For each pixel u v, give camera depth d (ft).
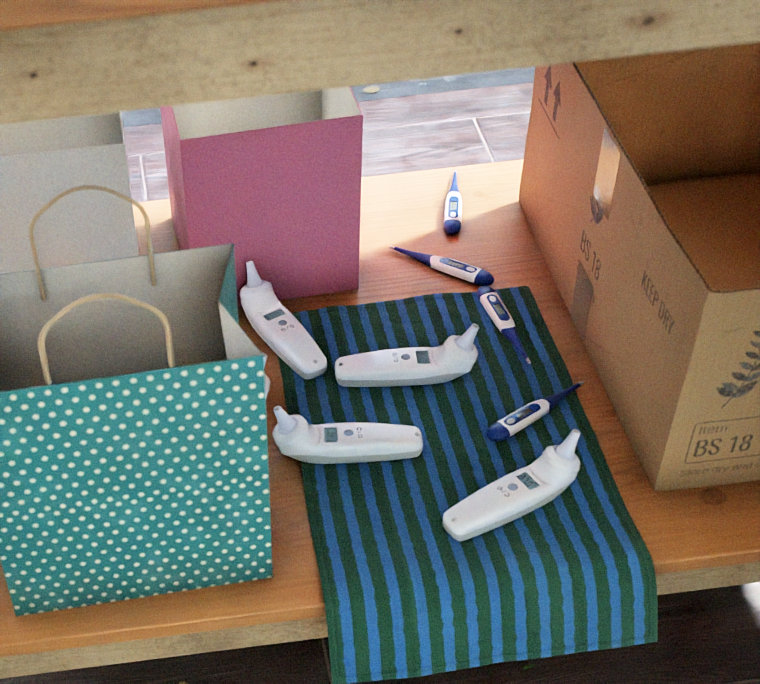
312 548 4.106
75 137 5.018
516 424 4.364
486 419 4.442
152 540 3.828
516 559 4.010
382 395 4.549
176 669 4.836
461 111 7.258
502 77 7.449
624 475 4.247
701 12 2.750
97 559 3.852
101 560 3.858
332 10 2.650
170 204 5.248
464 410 4.474
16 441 3.462
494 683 4.724
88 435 3.486
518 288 4.900
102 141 5.044
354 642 3.976
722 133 5.148
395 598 3.955
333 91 4.806
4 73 2.665
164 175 6.985
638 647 4.798
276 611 3.951
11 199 4.476
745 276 4.789
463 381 4.575
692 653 4.768
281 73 2.738
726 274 4.802
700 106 5.048
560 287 4.866
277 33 2.672
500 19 2.708
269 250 4.757
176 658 4.869
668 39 2.787
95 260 4.700
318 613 3.981
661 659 4.758
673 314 3.860
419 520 4.155
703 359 3.789
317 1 2.632
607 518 4.118
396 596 3.957
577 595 3.983
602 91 4.950
